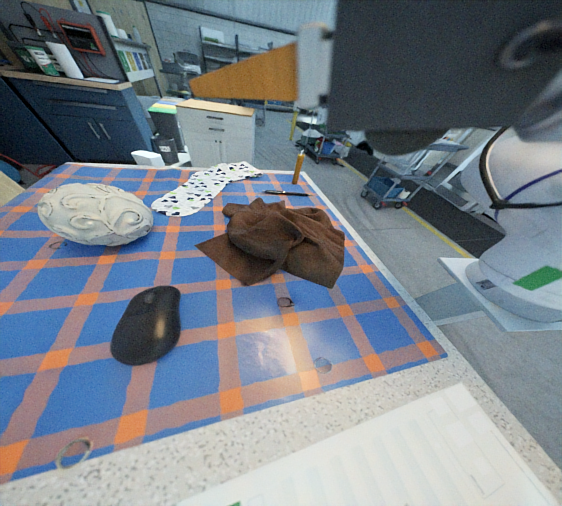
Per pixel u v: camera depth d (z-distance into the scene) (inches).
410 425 7.27
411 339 9.87
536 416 35.95
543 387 40.01
